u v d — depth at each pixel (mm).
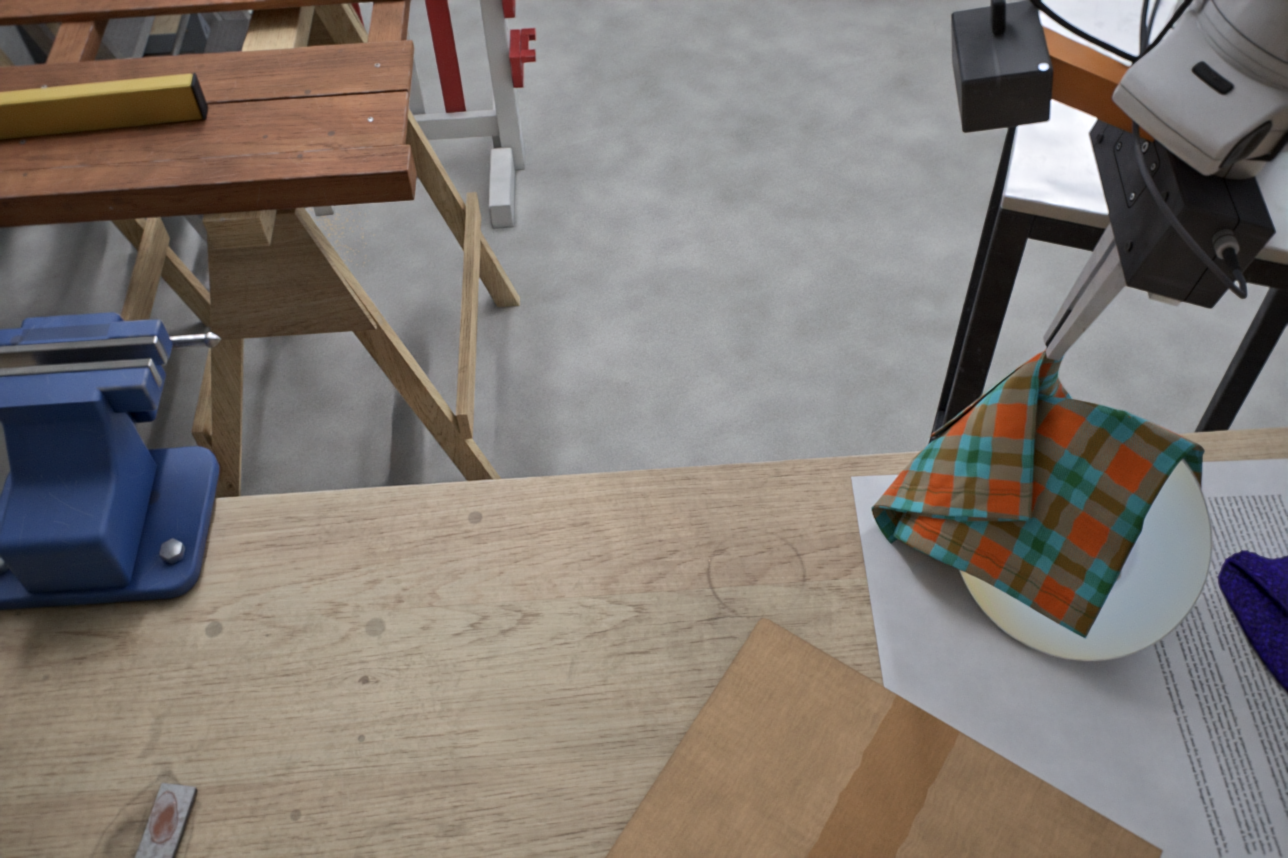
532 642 865
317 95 1474
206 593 899
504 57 2323
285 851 781
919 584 880
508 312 2294
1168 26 627
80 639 879
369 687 848
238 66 1513
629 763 808
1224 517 905
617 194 2480
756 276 2327
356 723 832
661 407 2144
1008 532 822
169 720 839
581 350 2231
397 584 897
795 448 2079
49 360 888
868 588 881
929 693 829
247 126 1442
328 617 883
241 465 2101
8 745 832
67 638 880
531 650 861
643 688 840
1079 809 774
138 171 1397
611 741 818
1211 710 814
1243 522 901
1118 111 646
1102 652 815
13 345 885
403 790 803
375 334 1672
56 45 1578
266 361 2243
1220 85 590
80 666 866
